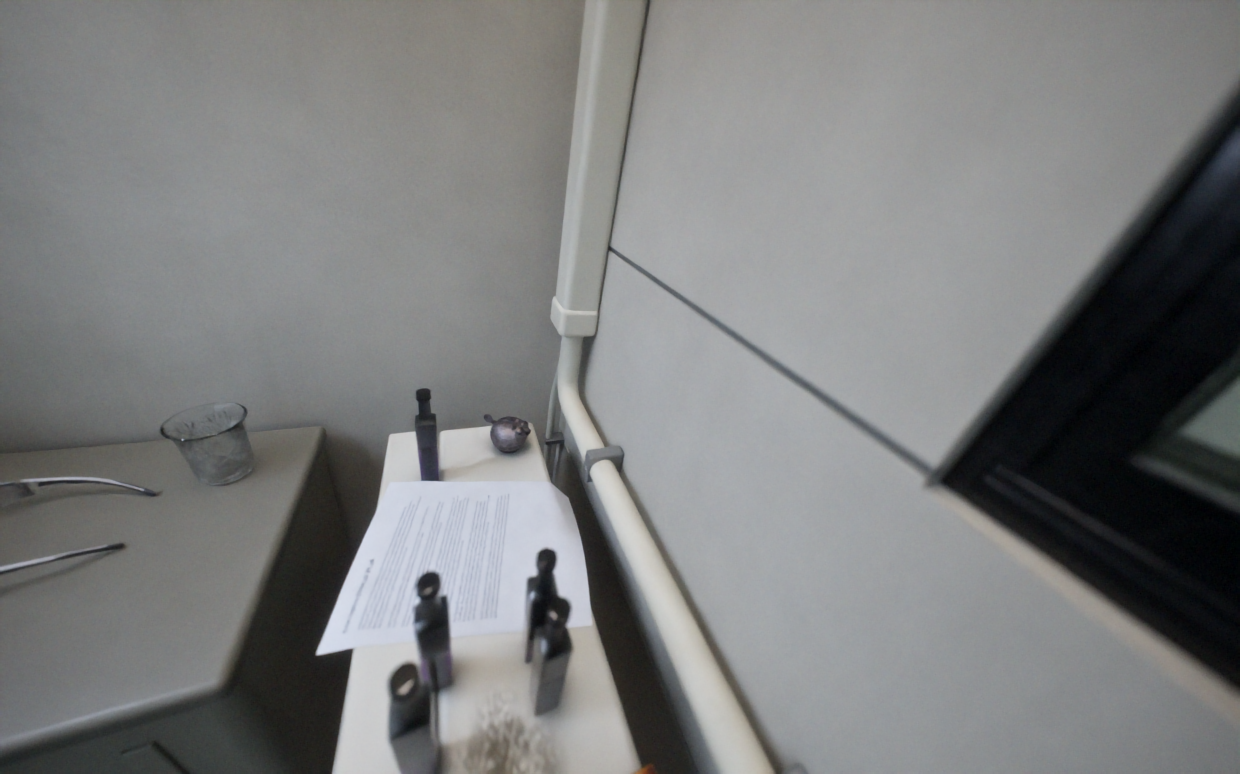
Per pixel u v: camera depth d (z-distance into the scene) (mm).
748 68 302
